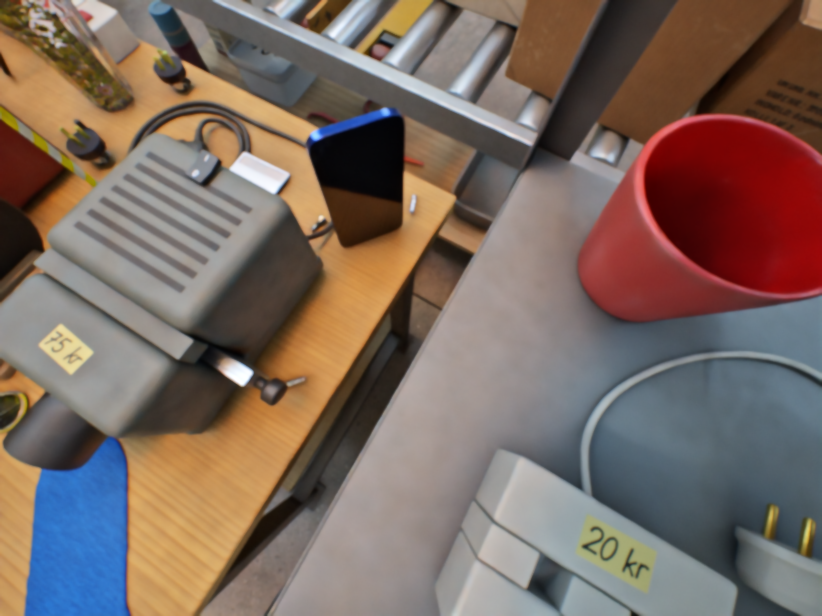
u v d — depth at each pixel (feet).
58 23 1.160
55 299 0.806
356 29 1.869
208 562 0.977
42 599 0.937
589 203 0.916
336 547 0.660
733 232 0.721
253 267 0.846
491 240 0.876
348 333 1.193
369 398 3.582
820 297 0.842
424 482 0.698
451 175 3.310
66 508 1.006
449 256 4.115
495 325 0.805
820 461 0.724
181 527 1.002
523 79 1.666
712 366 0.784
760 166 0.641
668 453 0.724
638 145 4.695
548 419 0.741
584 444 0.703
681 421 0.745
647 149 0.581
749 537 0.626
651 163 0.662
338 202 1.023
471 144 1.799
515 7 1.749
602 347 0.793
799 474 0.715
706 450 0.727
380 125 0.823
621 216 0.603
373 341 3.109
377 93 1.840
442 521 0.677
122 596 0.942
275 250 0.896
